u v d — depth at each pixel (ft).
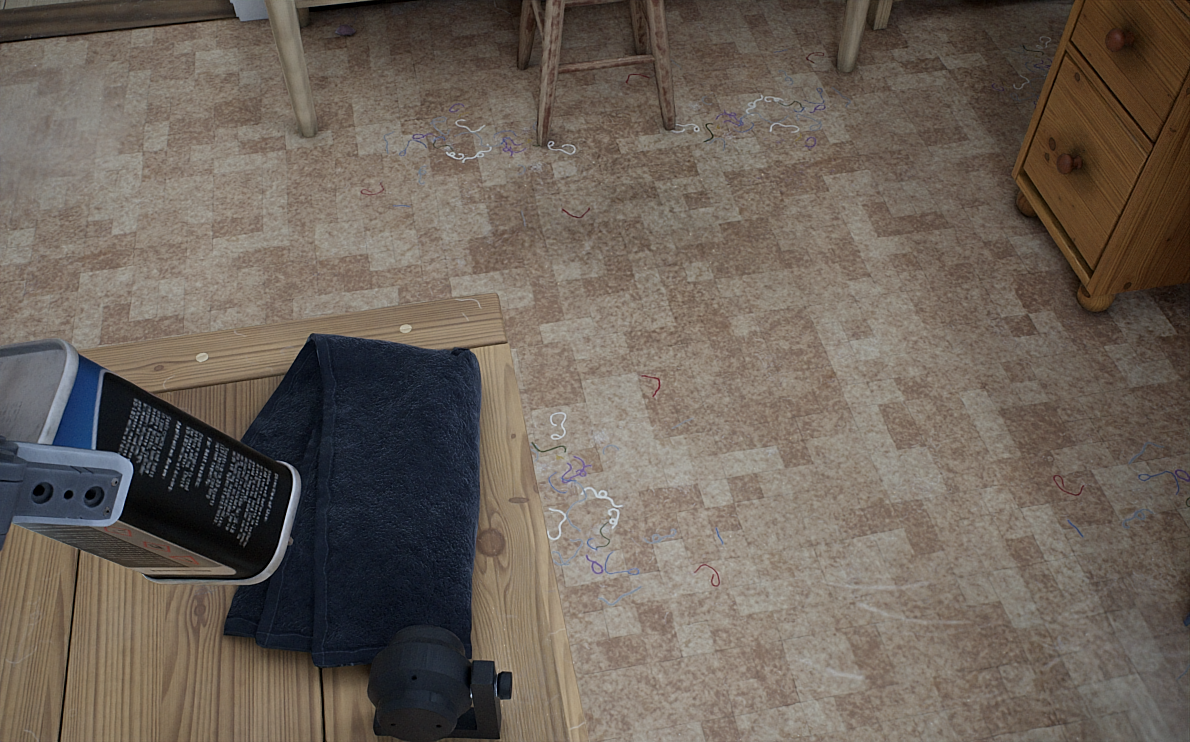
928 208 6.908
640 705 4.901
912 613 5.175
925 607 5.194
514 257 6.653
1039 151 6.450
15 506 0.999
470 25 8.165
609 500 5.572
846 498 5.573
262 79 7.765
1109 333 6.255
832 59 7.884
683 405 5.947
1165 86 5.310
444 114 7.512
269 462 1.385
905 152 7.245
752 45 7.994
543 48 6.859
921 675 4.983
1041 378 6.053
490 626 2.319
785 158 7.212
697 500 5.570
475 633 2.309
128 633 2.312
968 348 6.190
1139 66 5.475
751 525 5.477
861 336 6.249
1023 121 7.440
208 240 6.756
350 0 7.305
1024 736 4.806
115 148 7.303
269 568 1.366
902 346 6.201
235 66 7.861
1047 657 5.035
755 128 7.405
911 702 4.904
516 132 7.389
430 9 8.296
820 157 7.217
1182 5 5.117
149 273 6.582
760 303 6.410
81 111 7.549
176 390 2.725
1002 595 5.231
